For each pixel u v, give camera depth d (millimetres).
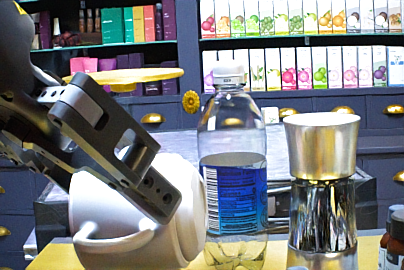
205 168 642
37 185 2851
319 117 510
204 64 2945
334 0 2848
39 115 292
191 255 373
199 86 2921
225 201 635
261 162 641
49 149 309
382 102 2870
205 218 406
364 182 1019
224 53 2926
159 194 332
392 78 2877
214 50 3196
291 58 2901
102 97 283
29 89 291
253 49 2946
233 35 2918
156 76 585
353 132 486
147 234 338
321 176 487
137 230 357
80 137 277
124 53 3239
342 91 2869
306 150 487
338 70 2894
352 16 2853
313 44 3146
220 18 2911
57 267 696
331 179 487
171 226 355
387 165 2691
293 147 497
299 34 2892
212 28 2923
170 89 2980
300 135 486
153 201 329
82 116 276
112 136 288
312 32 2884
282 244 738
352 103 2885
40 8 3236
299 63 2901
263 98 2919
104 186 367
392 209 570
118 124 290
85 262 373
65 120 270
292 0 2867
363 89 2859
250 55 2917
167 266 371
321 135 478
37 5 3235
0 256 2935
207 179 642
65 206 996
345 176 490
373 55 2867
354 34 2836
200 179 400
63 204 995
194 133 1598
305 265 502
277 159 1243
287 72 2914
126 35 3043
